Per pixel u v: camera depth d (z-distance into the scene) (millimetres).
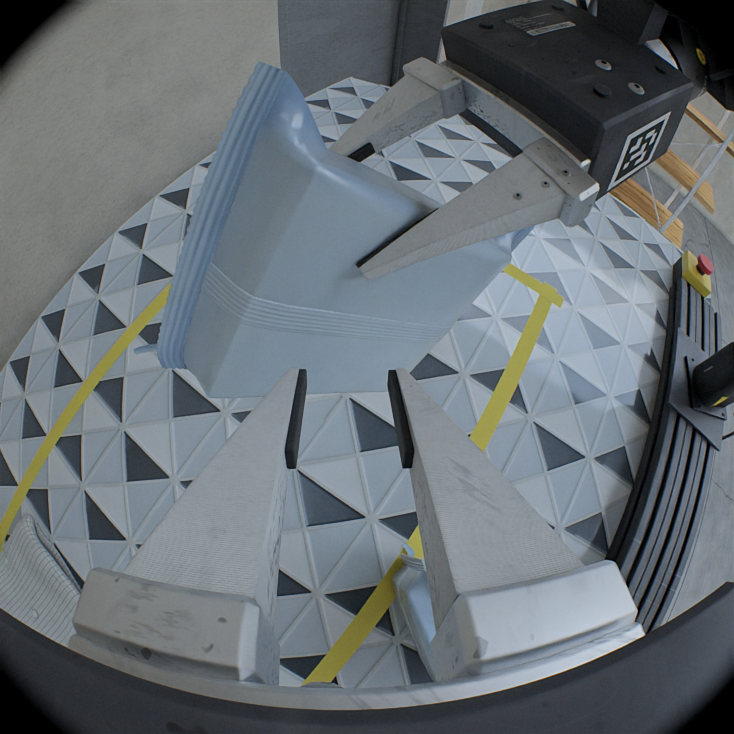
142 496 328
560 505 354
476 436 380
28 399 352
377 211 103
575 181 91
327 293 121
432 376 404
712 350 410
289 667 274
